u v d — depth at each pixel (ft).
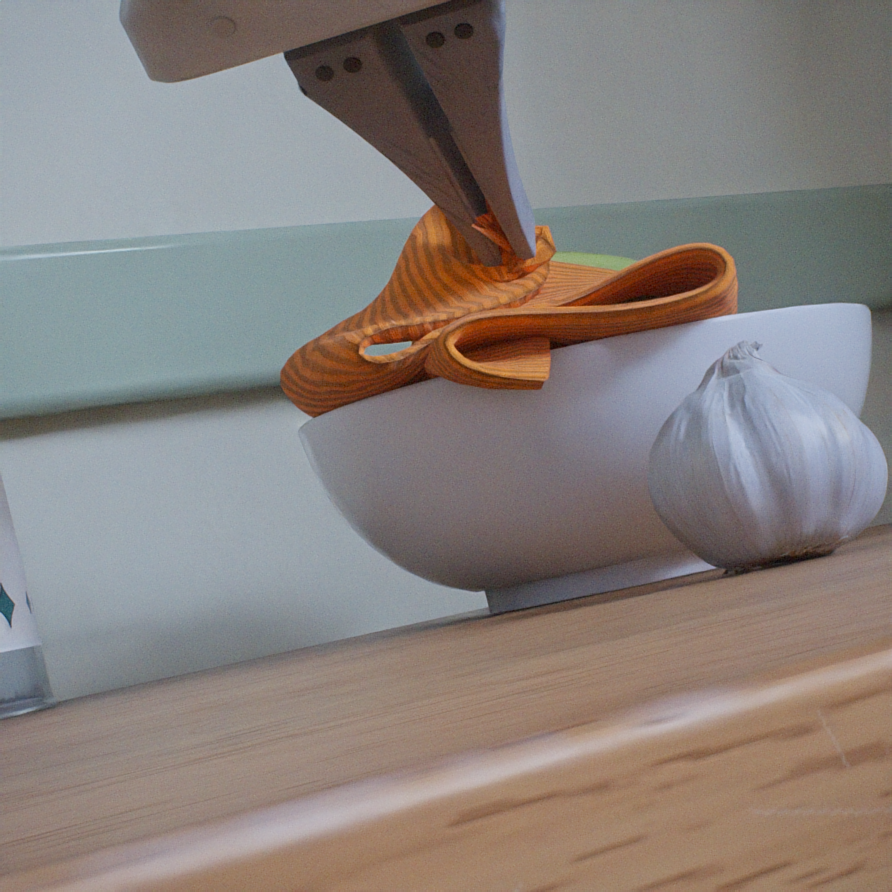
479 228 1.734
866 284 2.907
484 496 1.716
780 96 2.960
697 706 0.466
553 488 1.697
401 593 2.423
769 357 1.703
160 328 2.228
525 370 1.587
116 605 2.205
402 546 1.819
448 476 1.719
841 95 3.038
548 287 1.805
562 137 2.700
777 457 1.410
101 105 2.303
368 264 2.406
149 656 2.217
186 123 2.364
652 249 2.677
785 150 2.946
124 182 2.303
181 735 0.767
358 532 1.884
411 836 0.413
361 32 1.585
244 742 0.634
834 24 3.056
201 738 0.714
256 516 2.326
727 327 1.681
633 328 1.651
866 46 3.090
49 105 2.265
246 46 1.560
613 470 1.687
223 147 2.388
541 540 1.737
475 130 1.658
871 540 1.665
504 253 1.795
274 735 0.638
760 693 0.477
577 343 1.678
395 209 2.518
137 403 2.235
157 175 2.330
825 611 0.695
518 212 1.742
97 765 0.678
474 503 1.724
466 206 1.736
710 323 1.676
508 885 0.424
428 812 0.416
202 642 2.258
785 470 1.409
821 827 0.479
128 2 1.544
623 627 0.923
